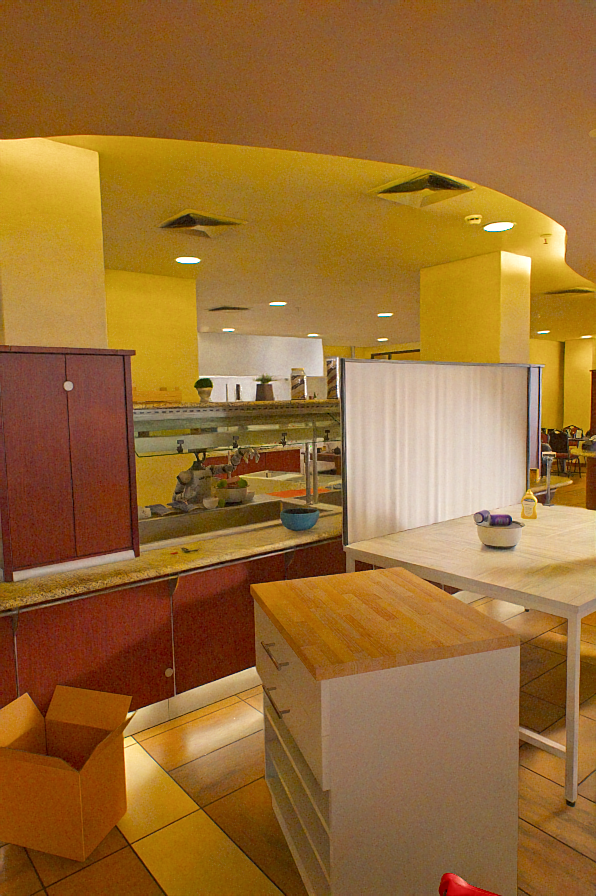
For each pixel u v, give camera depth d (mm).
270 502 4190
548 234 4290
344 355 13461
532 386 5030
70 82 1745
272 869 2088
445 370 3769
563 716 3036
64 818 2146
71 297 2669
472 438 4002
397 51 1624
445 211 3706
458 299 5084
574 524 3672
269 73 1720
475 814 1782
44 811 2172
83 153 2666
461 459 3932
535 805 2383
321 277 5664
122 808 2361
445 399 3785
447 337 5200
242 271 5321
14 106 1879
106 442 2740
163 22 1478
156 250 4512
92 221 2709
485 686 1756
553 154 2351
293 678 1839
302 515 3275
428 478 3721
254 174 3026
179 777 2609
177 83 1764
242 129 2074
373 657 1638
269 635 2104
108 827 2274
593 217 3215
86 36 1528
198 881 2043
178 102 1876
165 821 2338
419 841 1728
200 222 3749
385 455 3460
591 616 4371
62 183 2617
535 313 8575
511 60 1681
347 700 1620
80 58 1625
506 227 4068
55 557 2625
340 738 1623
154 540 3640
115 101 1862
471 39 1577
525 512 3856
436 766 1726
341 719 1619
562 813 2335
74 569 2661
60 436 2608
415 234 4221
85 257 2698
